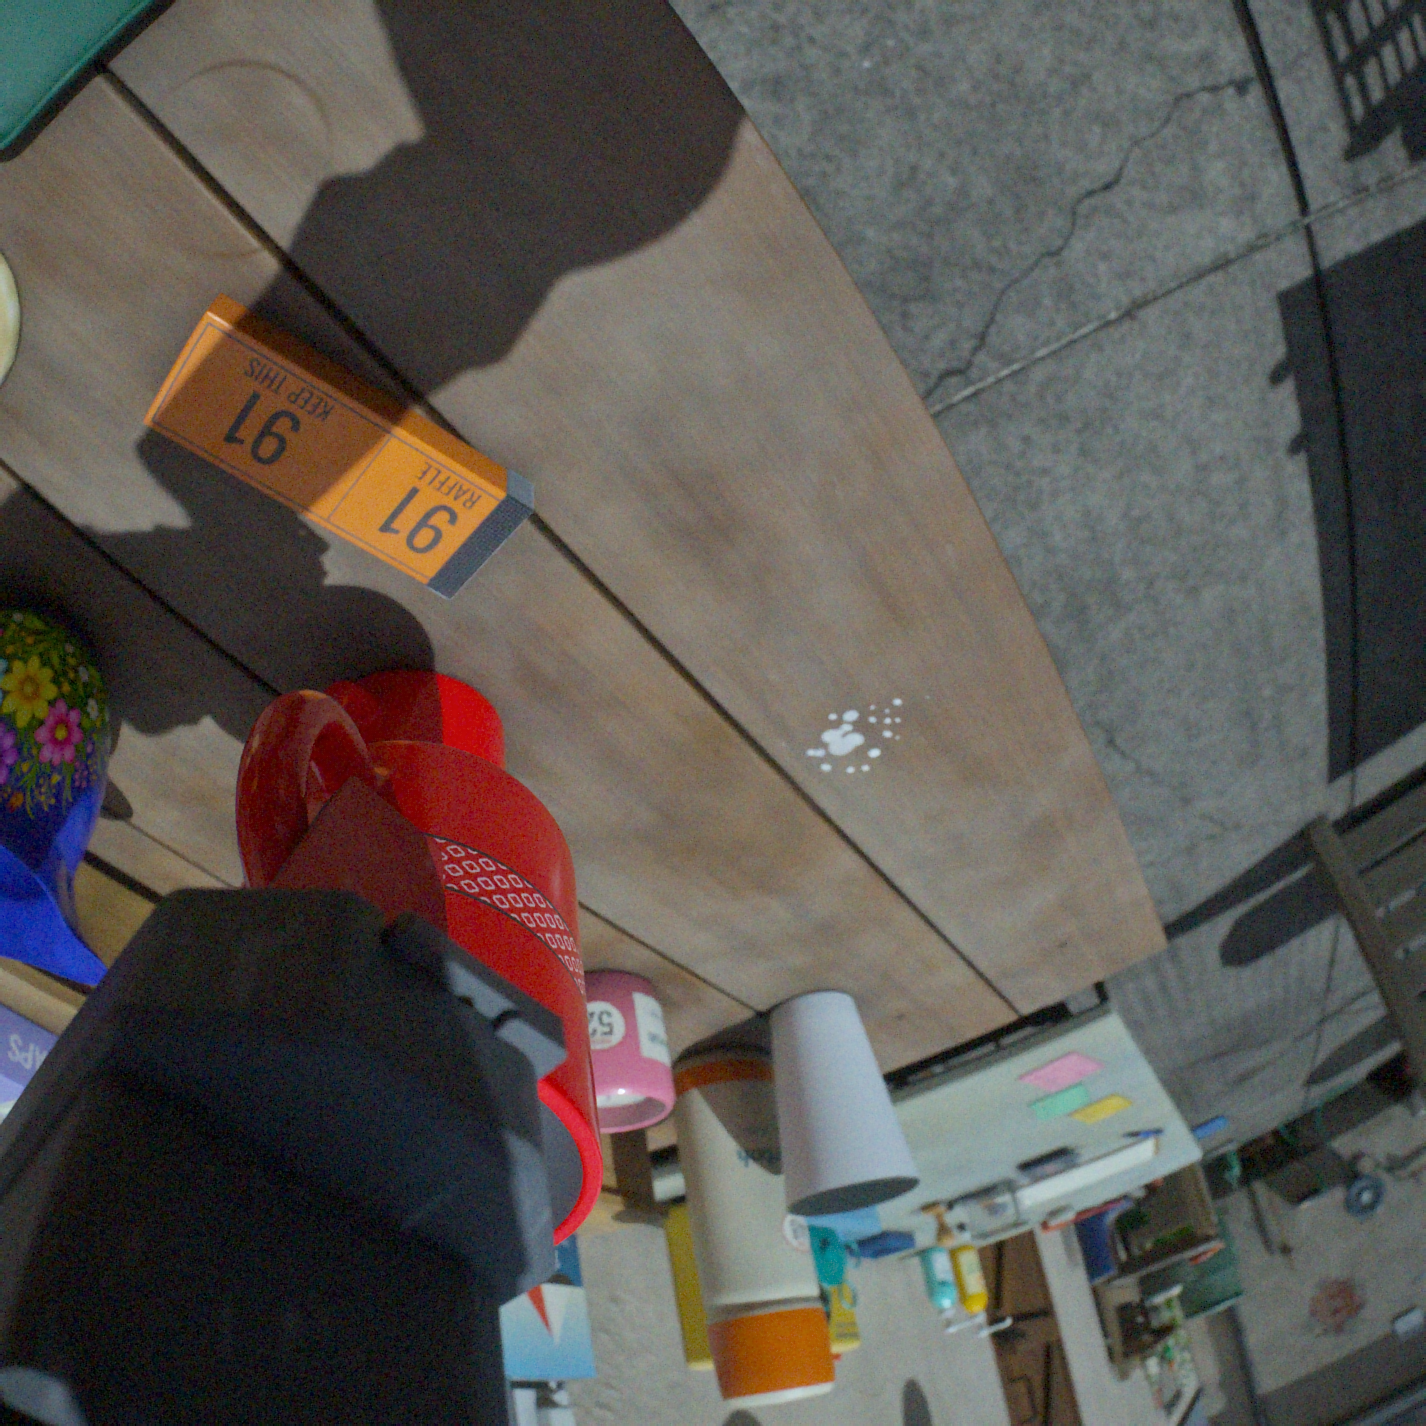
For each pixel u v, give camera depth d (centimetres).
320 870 12.4
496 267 27.6
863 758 46.9
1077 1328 282.5
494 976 9.9
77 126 20.6
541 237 27.1
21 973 35.1
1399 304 112.3
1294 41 82.7
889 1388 146.7
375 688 37.6
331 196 24.8
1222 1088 424.2
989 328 112.0
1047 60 86.8
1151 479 132.3
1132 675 163.5
